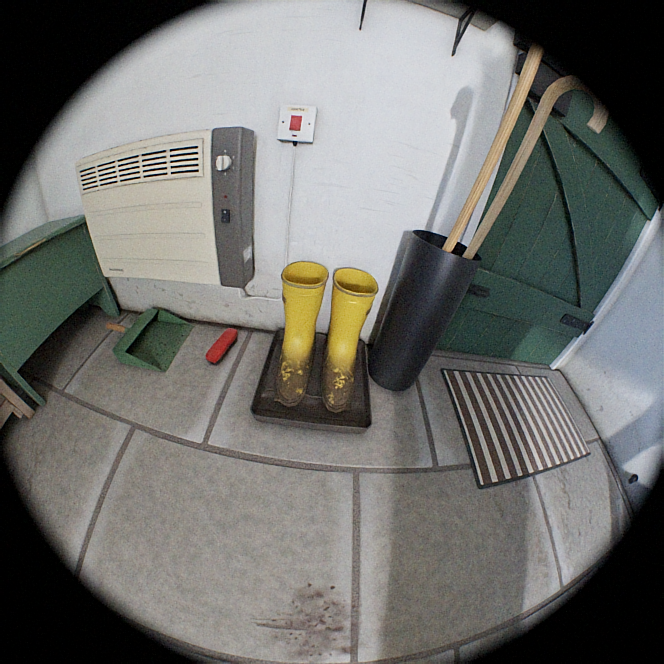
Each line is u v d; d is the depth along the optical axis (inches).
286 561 12.72
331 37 9.88
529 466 20.29
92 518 9.93
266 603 9.78
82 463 12.91
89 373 20.43
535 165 15.72
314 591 11.11
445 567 12.74
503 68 9.38
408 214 21.18
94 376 20.41
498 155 9.58
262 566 12.05
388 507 17.23
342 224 22.37
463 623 8.38
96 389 19.29
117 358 23.45
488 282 25.54
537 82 8.76
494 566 12.14
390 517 16.50
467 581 11.45
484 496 17.99
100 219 16.49
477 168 16.98
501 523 15.49
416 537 15.07
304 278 25.16
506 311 28.25
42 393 15.59
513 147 15.14
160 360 24.74
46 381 16.98
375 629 8.79
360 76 12.48
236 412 22.36
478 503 17.43
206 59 10.28
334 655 6.99
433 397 27.93
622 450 18.18
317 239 23.57
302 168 18.60
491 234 22.17
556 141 12.70
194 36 8.24
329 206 21.14
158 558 10.05
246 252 21.53
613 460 19.30
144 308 30.22
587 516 13.83
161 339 27.48
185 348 27.44
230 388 24.43
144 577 8.39
